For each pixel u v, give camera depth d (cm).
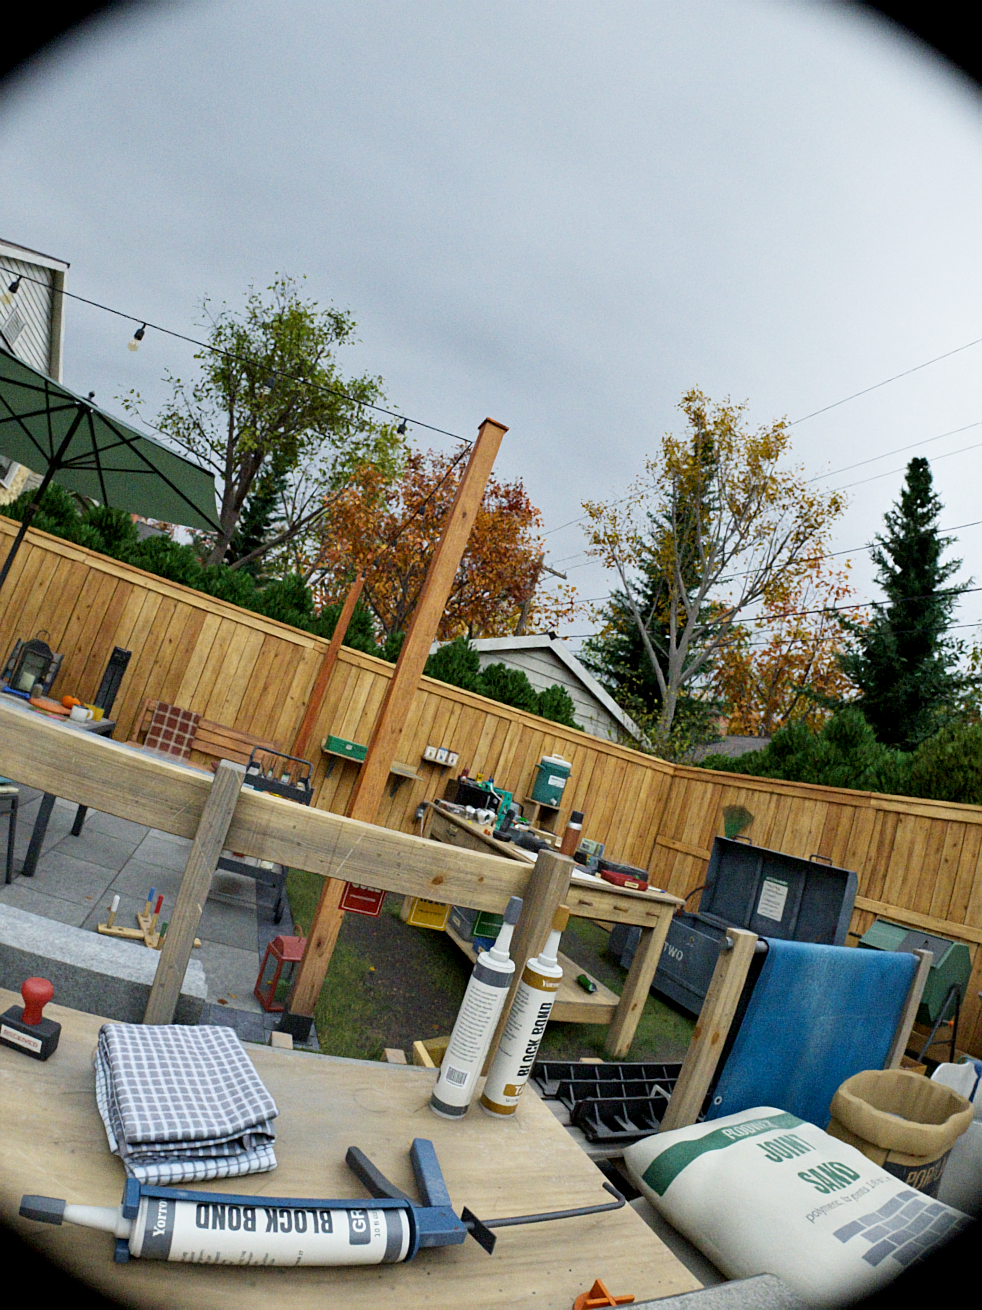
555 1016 249.2
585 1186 54.1
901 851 393.3
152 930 224.5
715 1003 104.5
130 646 464.4
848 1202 52.0
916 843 384.5
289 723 511.6
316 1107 56.6
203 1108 42.7
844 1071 118.3
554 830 564.2
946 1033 306.0
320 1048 189.9
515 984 85.1
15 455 325.9
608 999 267.3
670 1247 57.4
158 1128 38.0
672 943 359.9
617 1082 120.0
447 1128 60.0
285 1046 81.6
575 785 620.5
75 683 444.4
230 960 235.6
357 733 536.4
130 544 563.5
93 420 301.3
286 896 352.8
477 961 67.7
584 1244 44.2
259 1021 194.0
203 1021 179.4
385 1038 213.4
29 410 288.8
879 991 124.6
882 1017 125.7
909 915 365.9
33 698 269.5
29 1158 33.4
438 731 566.3
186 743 467.7
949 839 361.9
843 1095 79.9
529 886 92.6
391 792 544.1
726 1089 104.7
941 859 361.8
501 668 761.7
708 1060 102.7
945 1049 300.4
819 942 335.2
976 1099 122.6
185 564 584.3
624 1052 252.3
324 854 81.5
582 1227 46.8
